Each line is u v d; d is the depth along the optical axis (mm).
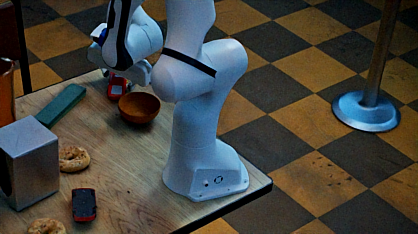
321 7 4496
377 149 3539
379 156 3502
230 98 3762
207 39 4151
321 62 4054
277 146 3510
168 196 2093
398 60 4121
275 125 3625
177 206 2066
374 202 3269
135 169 2167
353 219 3185
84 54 3972
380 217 3203
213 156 2059
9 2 2644
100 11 4304
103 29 2329
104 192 2089
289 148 3504
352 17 4433
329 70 4002
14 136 1968
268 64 4007
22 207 2017
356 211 3221
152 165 2184
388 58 4129
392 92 3891
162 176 2148
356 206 3244
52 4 4333
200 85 1886
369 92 3645
